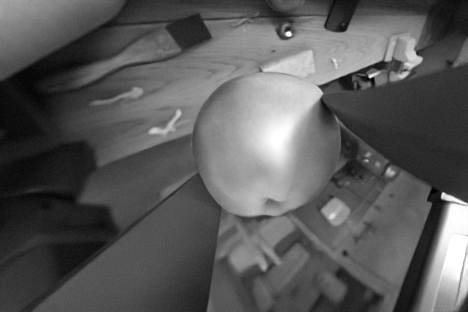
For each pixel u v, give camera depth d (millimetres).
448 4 1360
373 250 856
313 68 296
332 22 326
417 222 1448
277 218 883
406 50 643
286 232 1013
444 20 1468
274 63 212
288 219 1088
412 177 2406
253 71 189
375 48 556
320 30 312
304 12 259
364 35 469
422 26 921
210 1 102
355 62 477
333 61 379
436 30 1342
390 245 981
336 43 373
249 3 157
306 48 282
